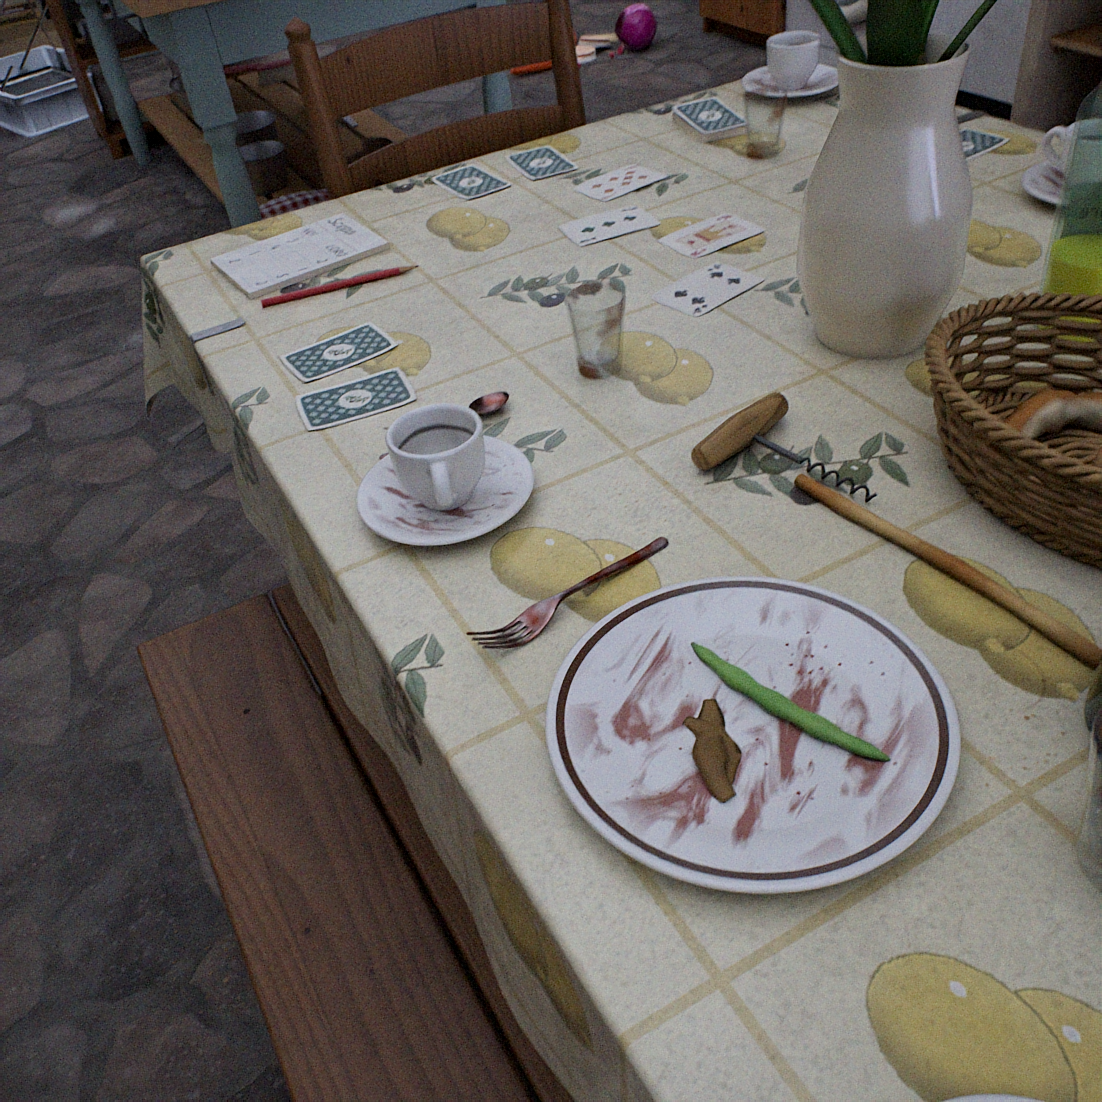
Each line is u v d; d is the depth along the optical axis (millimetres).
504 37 1287
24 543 2005
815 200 725
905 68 646
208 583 1855
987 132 1091
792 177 1054
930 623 567
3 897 1393
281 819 891
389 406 795
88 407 2379
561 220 1032
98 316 2744
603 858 477
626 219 1013
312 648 1049
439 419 684
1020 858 455
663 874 467
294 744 954
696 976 430
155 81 4479
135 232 3171
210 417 1019
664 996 425
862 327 751
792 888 437
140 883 1388
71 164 3734
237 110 3360
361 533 680
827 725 502
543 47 1309
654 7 4565
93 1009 1260
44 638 1785
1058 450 660
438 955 781
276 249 1031
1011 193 972
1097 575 582
